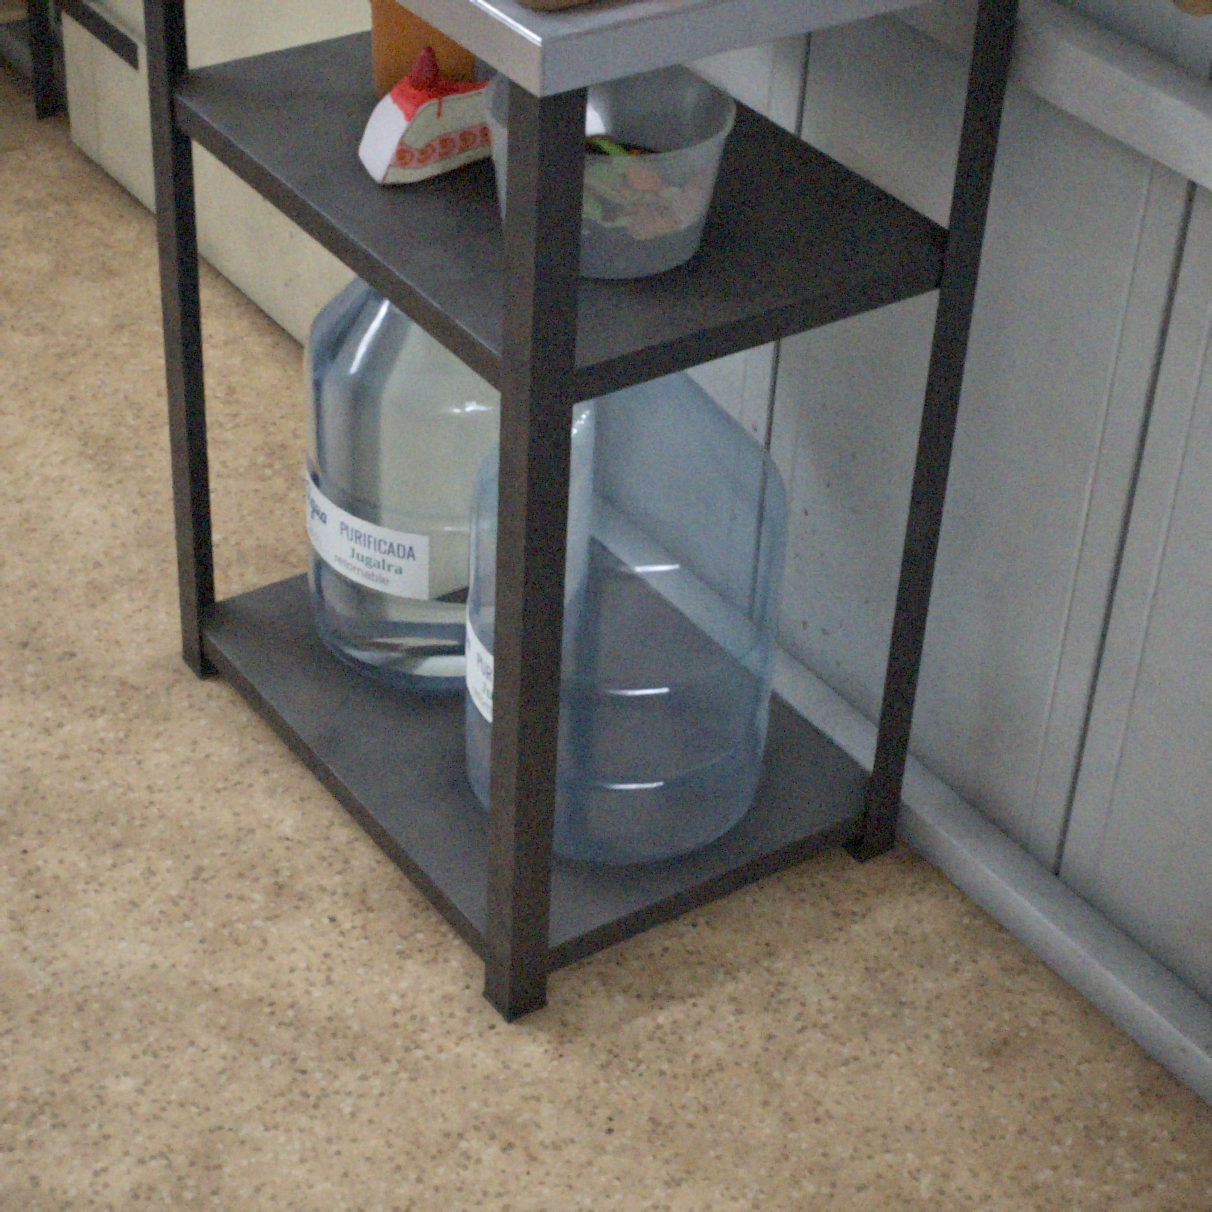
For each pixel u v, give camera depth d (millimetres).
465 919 2178
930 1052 2155
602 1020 2167
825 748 2384
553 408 1823
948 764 2364
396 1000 2175
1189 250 1910
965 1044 2165
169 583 2649
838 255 1981
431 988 2188
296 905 2264
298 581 2560
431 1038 2140
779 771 2353
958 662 2303
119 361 3005
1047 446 2112
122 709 2477
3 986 2166
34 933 2220
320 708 2396
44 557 2676
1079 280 2019
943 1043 2164
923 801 2352
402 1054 2124
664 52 1708
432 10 1745
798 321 1931
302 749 2366
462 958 2220
